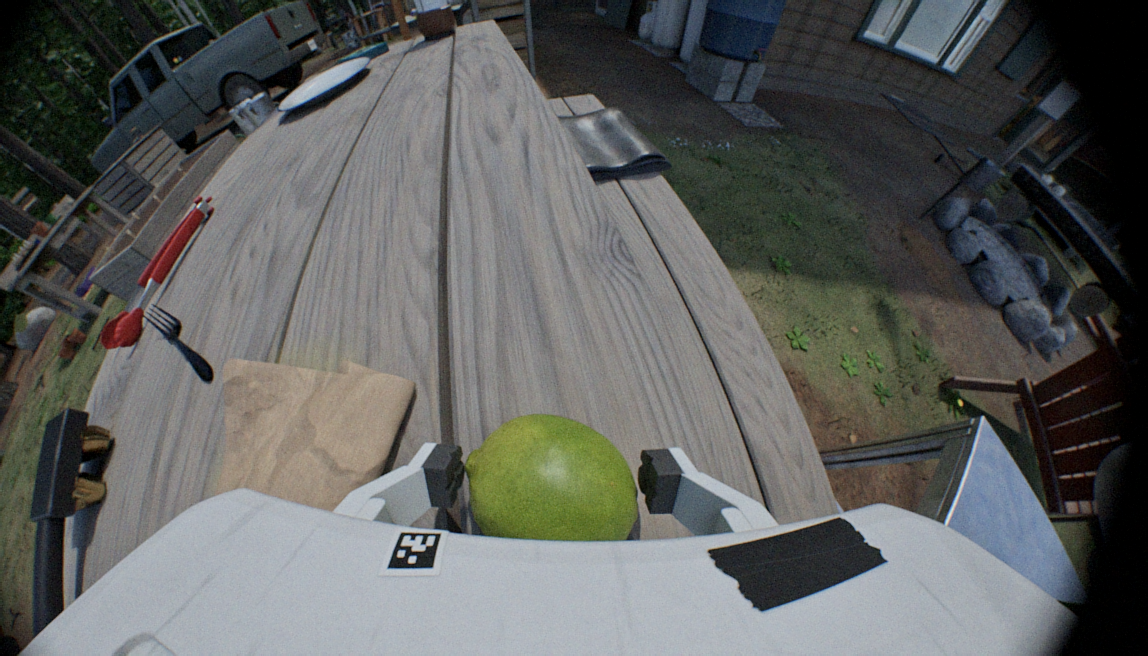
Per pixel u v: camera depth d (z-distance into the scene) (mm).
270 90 4896
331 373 161
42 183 4041
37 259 1154
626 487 85
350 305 190
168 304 237
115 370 205
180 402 171
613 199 658
